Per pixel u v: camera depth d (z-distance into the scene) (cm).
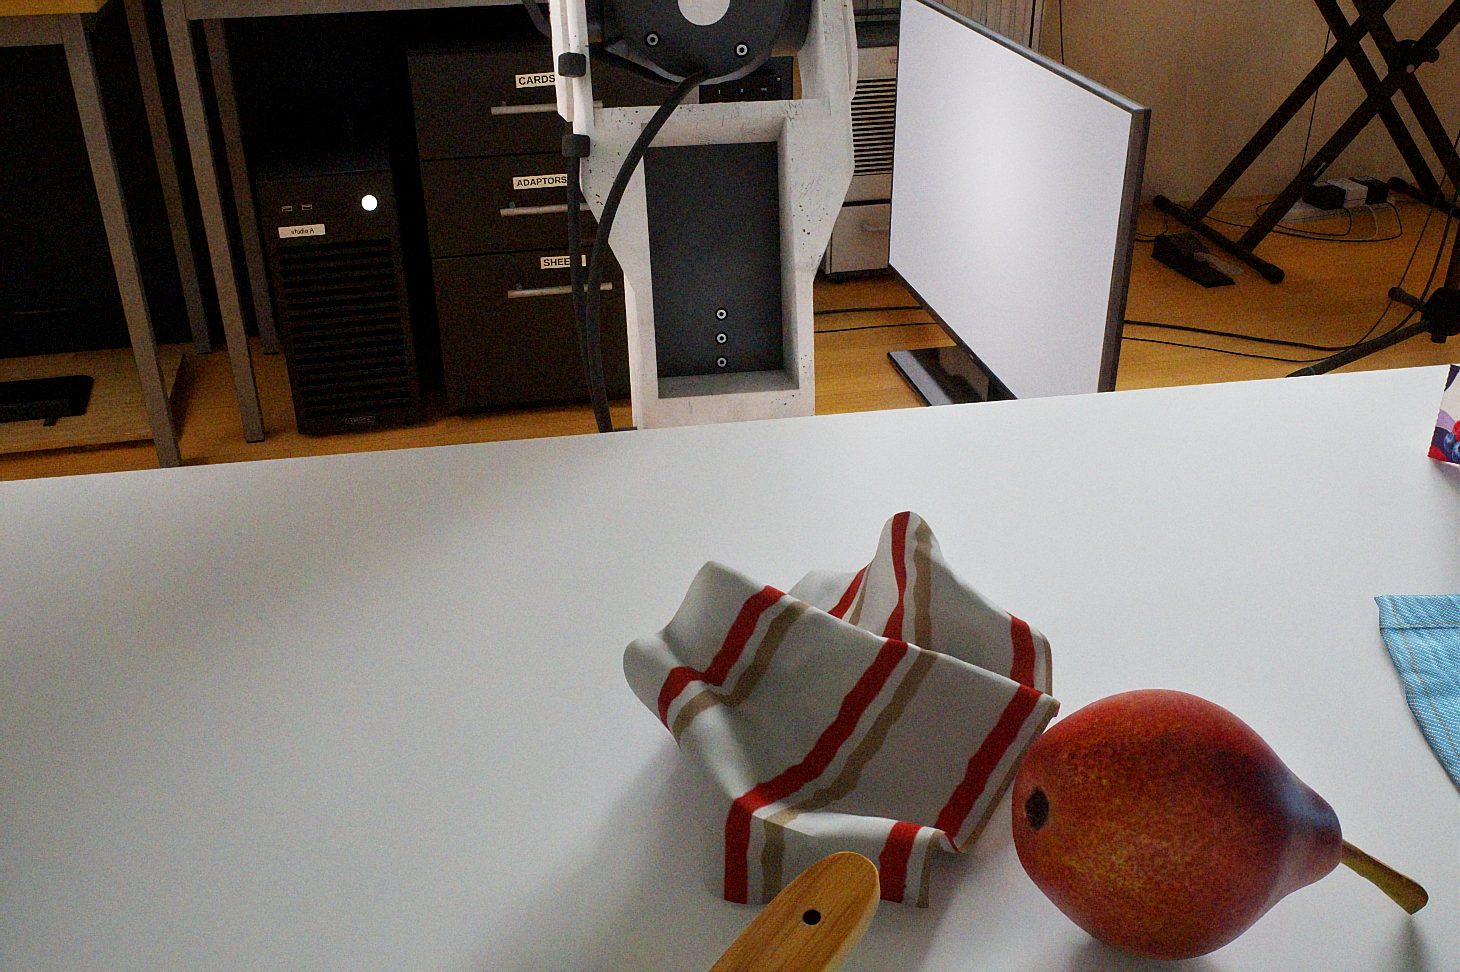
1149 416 66.2
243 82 257.1
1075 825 35.0
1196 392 68.5
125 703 47.8
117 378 253.1
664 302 86.7
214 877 40.6
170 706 47.6
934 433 64.9
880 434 64.9
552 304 235.7
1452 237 323.1
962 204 245.3
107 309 269.7
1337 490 59.8
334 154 229.4
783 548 56.2
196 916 39.3
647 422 83.0
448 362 236.7
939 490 60.2
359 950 38.1
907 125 268.3
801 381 83.5
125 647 50.6
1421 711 46.3
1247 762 34.8
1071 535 56.8
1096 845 34.7
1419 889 38.5
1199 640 50.4
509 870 40.7
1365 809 42.6
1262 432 64.7
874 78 279.5
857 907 30.9
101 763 45.0
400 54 260.5
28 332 268.6
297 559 55.8
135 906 39.6
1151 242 322.1
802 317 82.6
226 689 48.4
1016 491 60.0
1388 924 38.6
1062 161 205.1
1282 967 37.3
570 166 79.5
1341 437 64.2
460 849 41.5
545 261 232.0
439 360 267.5
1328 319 280.9
